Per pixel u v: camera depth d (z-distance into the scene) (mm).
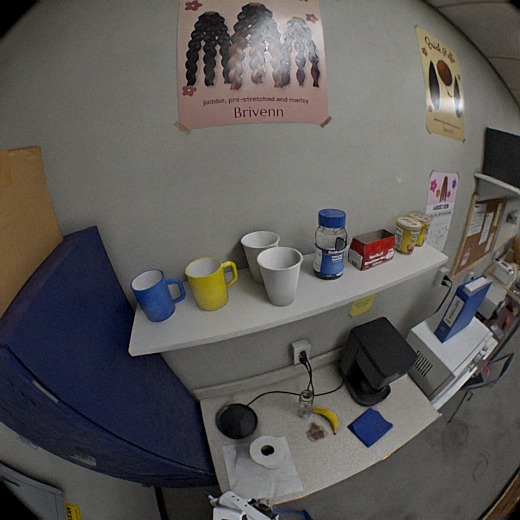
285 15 294
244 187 510
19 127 194
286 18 300
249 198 527
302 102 440
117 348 385
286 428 742
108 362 326
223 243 563
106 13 143
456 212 863
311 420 766
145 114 348
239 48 328
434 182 706
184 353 709
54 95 213
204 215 511
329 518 664
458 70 458
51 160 293
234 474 550
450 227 897
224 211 523
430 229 830
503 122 703
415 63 428
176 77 327
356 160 563
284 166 514
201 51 308
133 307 559
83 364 243
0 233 142
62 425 162
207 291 439
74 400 179
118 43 220
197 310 476
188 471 430
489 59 400
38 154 231
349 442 646
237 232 561
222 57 331
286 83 405
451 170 713
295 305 477
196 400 894
